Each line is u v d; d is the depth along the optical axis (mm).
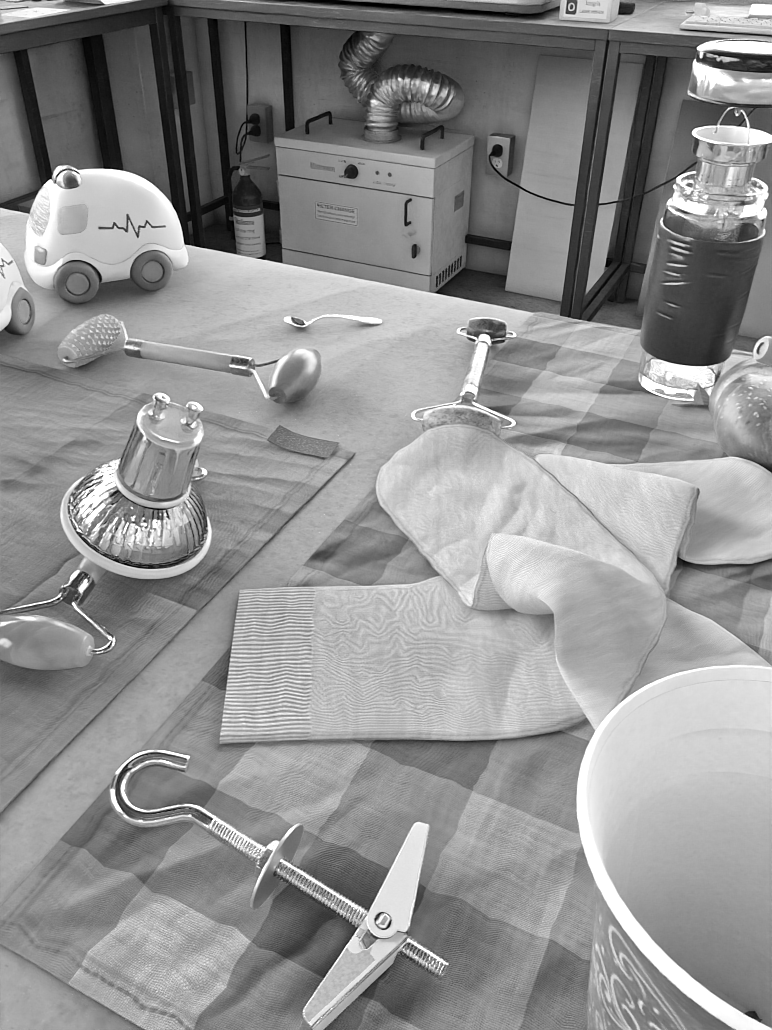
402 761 304
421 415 497
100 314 605
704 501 425
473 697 325
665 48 1957
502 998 241
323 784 296
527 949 252
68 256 600
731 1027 137
